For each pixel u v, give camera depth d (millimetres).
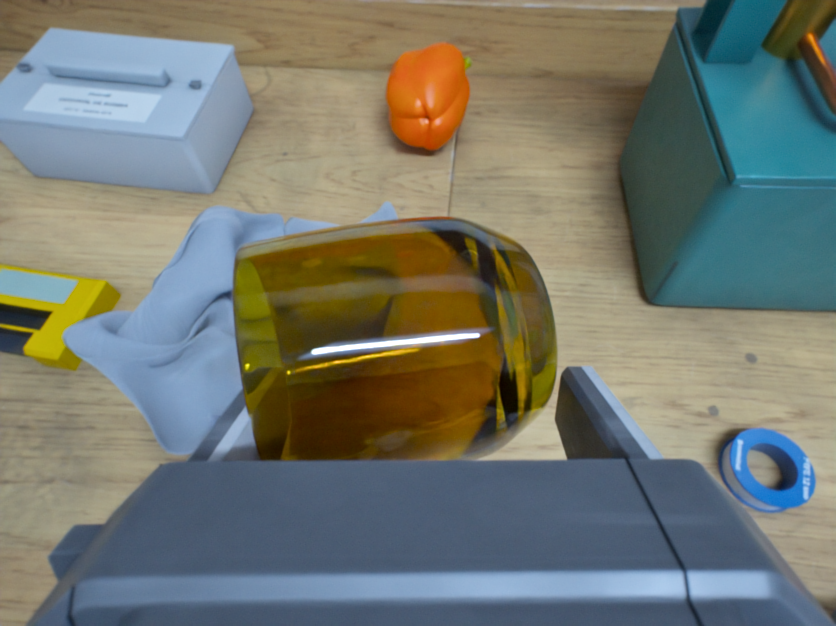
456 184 441
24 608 282
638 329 367
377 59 511
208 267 321
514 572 64
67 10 497
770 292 347
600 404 124
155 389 323
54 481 316
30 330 345
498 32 478
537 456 321
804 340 361
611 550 67
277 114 490
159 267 398
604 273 392
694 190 300
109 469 319
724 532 70
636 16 457
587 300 379
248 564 65
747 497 301
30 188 442
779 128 278
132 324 321
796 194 269
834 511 303
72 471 318
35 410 339
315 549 67
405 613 62
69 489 313
